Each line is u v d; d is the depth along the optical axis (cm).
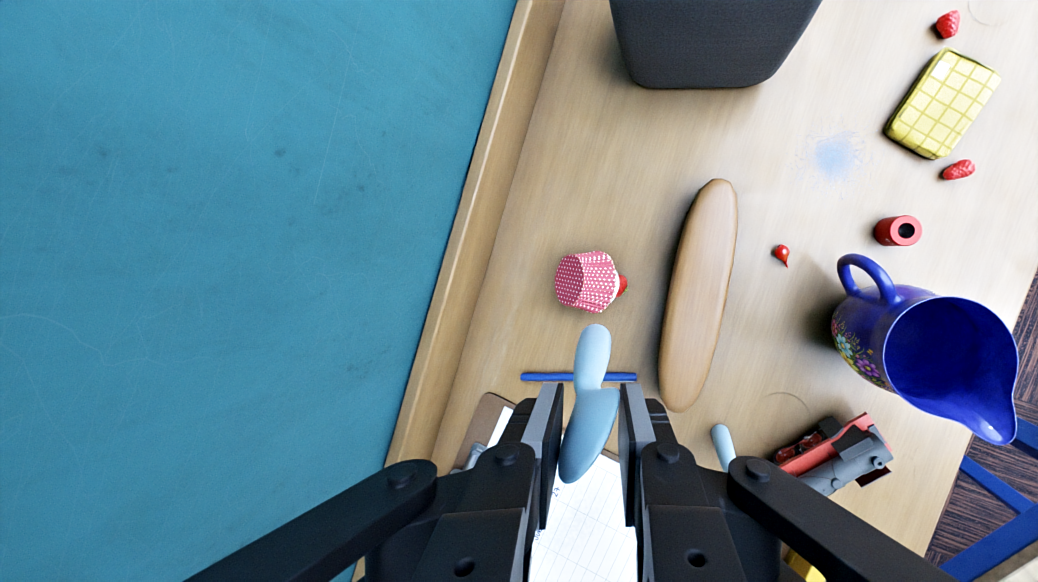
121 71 13.7
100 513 17.2
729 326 40.4
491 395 43.4
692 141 40.2
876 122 38.1
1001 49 36.6
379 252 28.8
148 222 15.6
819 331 39.4
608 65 41.0
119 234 14.9
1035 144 36.5
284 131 19.6
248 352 21.4
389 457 37.7
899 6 37.5
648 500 6.4
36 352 13.8
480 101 35.2
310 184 21.9
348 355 29.1
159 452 18.7
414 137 28.6
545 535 43.1
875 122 38.1
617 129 41.1
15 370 13.5
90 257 14.4
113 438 16.8
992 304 37.4
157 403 18.0
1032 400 118.8
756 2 25.1
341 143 22.9
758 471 7.2
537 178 42.3
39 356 13.9
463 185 36.8
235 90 17.1
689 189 40.4
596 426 10.0
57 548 16.1
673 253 40.8
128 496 18.0
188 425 19.6
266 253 20.7
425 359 37.0
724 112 39.8
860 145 38.3
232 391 21.3
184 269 17.3
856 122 38.3
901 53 37.6
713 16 26.7
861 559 5.4
